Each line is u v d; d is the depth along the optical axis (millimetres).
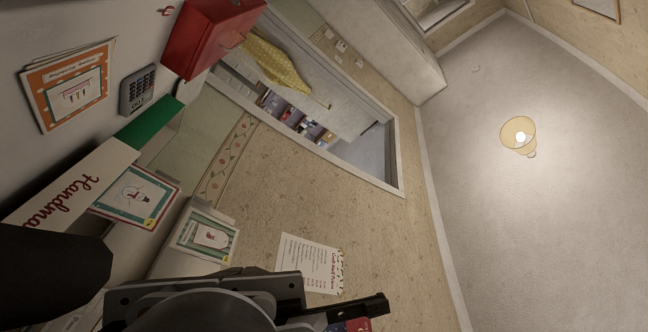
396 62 2305
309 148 950
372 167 2631
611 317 833
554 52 2137
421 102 2779
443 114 2463
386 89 2276
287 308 67
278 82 1465
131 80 153
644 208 1056
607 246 1059
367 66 2132
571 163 1452
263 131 739
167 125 319
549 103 1824
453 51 3230
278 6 1145
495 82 2323
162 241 206
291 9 1287
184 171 368
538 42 2355
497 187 1639
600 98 1597
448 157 2060
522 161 1656
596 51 1604
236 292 50
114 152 145
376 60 2204
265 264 485
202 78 409
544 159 1573
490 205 1584
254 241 494
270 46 1253
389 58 2244
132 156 172
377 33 2013
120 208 141
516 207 1478
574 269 1079
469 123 2172
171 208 245
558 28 1986
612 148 1351
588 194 1281
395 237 1181
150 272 161
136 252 156
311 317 70
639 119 1344
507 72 2319
